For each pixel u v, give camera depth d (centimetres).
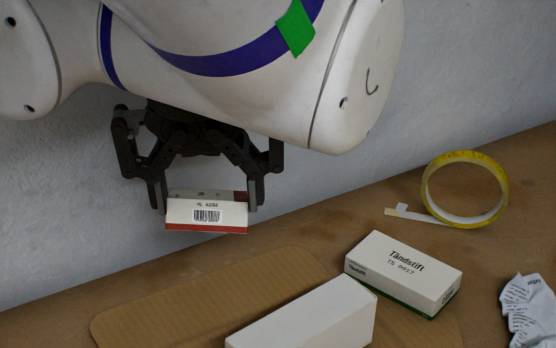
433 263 96.3
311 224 105.1
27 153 85.4
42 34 52.6
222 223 86.1
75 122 86.2
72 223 92.1
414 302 93.9
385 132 107.8
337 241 103.0
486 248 102.9
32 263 92.1
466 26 105.5
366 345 90.9
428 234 104.4
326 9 46.5
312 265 99.5
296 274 98.3
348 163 107.4
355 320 87.4
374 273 95.4
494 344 91.9
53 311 93.5
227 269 98.6
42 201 88.9
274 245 102.2
